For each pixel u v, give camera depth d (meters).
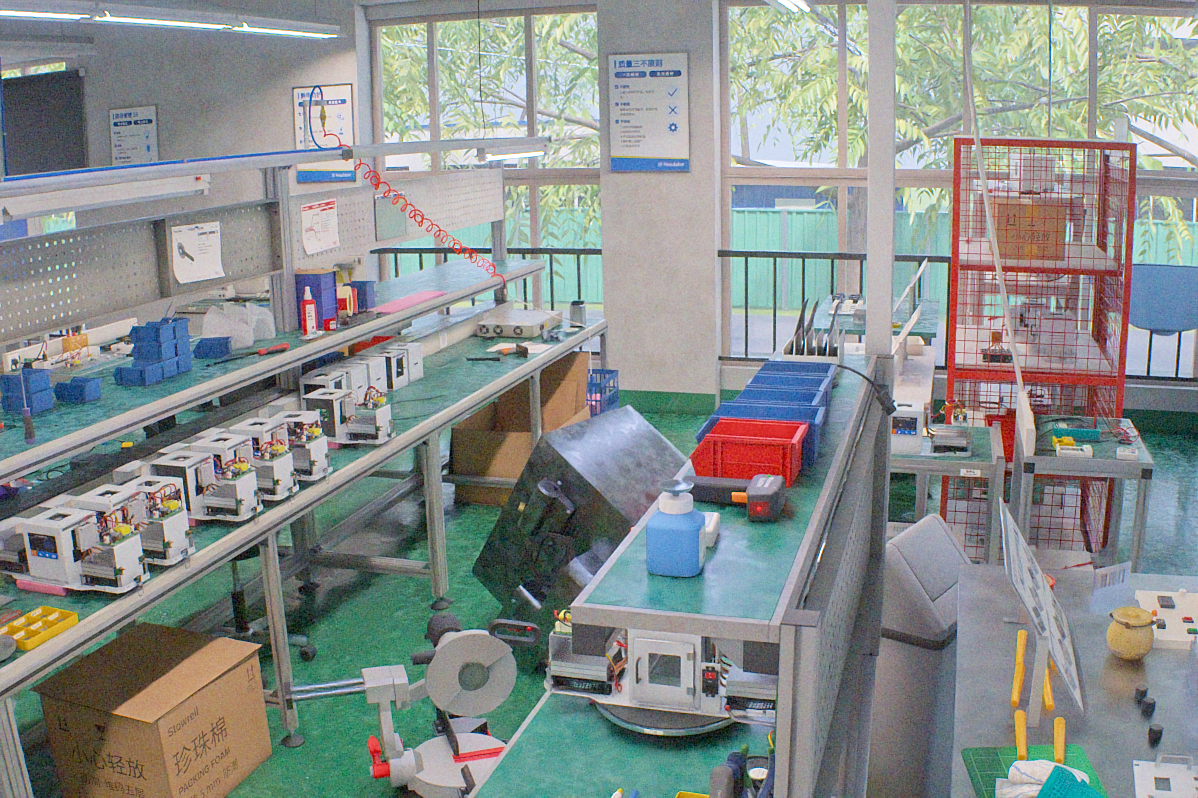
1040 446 4.015
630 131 7.477
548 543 4.082
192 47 8.275
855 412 2.141
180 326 3.873
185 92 8.379
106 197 3.095
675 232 7.555
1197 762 1.807
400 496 5.712
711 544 1.481
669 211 7.534
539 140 6.519
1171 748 1.861
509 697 3.985
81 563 2.820
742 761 1.611
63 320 3.441
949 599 3.004
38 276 3.319
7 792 2.395
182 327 3.885
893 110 2.527
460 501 6.096
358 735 3.722
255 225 4.458
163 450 3.668
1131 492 5.935
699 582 1.369
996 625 2.407
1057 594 2.548
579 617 1.314
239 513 3.344
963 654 2.281
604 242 7.710
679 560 1.378
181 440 3.956
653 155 7.471
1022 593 1.991
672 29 7.245
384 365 5.035
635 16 7.292
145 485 3.463
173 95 8.416
